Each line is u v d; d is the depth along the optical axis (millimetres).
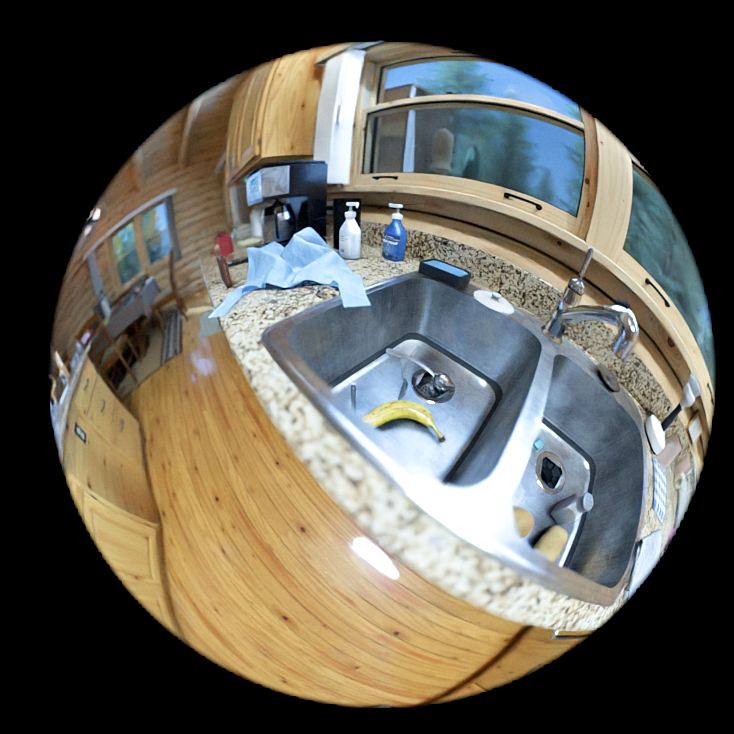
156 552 289
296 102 250
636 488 130
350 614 489
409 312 570
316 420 215
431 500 162
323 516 845
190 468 843
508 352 451
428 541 139
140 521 312
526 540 251
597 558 110
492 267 480
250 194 449
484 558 123
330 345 416
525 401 254
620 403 256
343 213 548
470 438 410
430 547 135
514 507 271
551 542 205
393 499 165
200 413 1119
